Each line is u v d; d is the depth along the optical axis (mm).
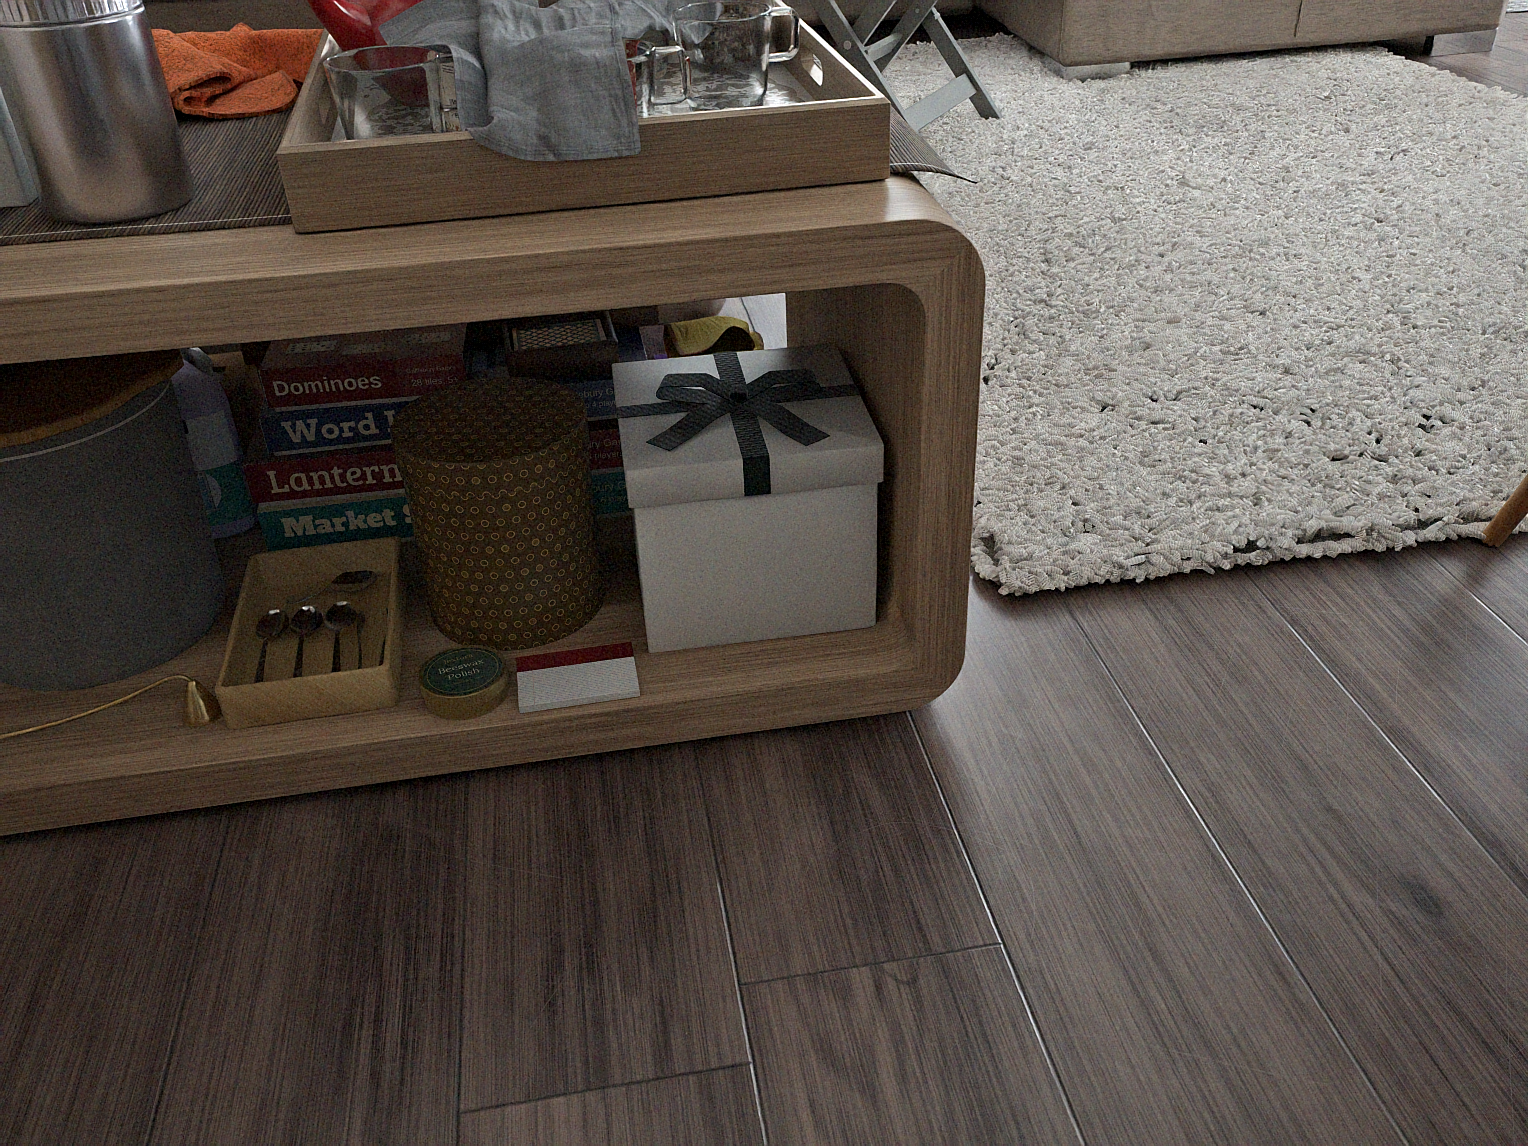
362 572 1280
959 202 2291
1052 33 2978
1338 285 1919
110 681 1169
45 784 1064
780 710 1147
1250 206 2198
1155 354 1733
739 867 1040
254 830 1094
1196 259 2017
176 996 956
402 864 1055
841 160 988
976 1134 843
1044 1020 912
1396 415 1576
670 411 1161
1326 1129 839
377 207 942
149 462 1118
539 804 1107
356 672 1103
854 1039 904
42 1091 895
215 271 888
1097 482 1467
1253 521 1396
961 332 985
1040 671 1233
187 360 1385
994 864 1033
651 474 1081
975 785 1108
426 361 1260
